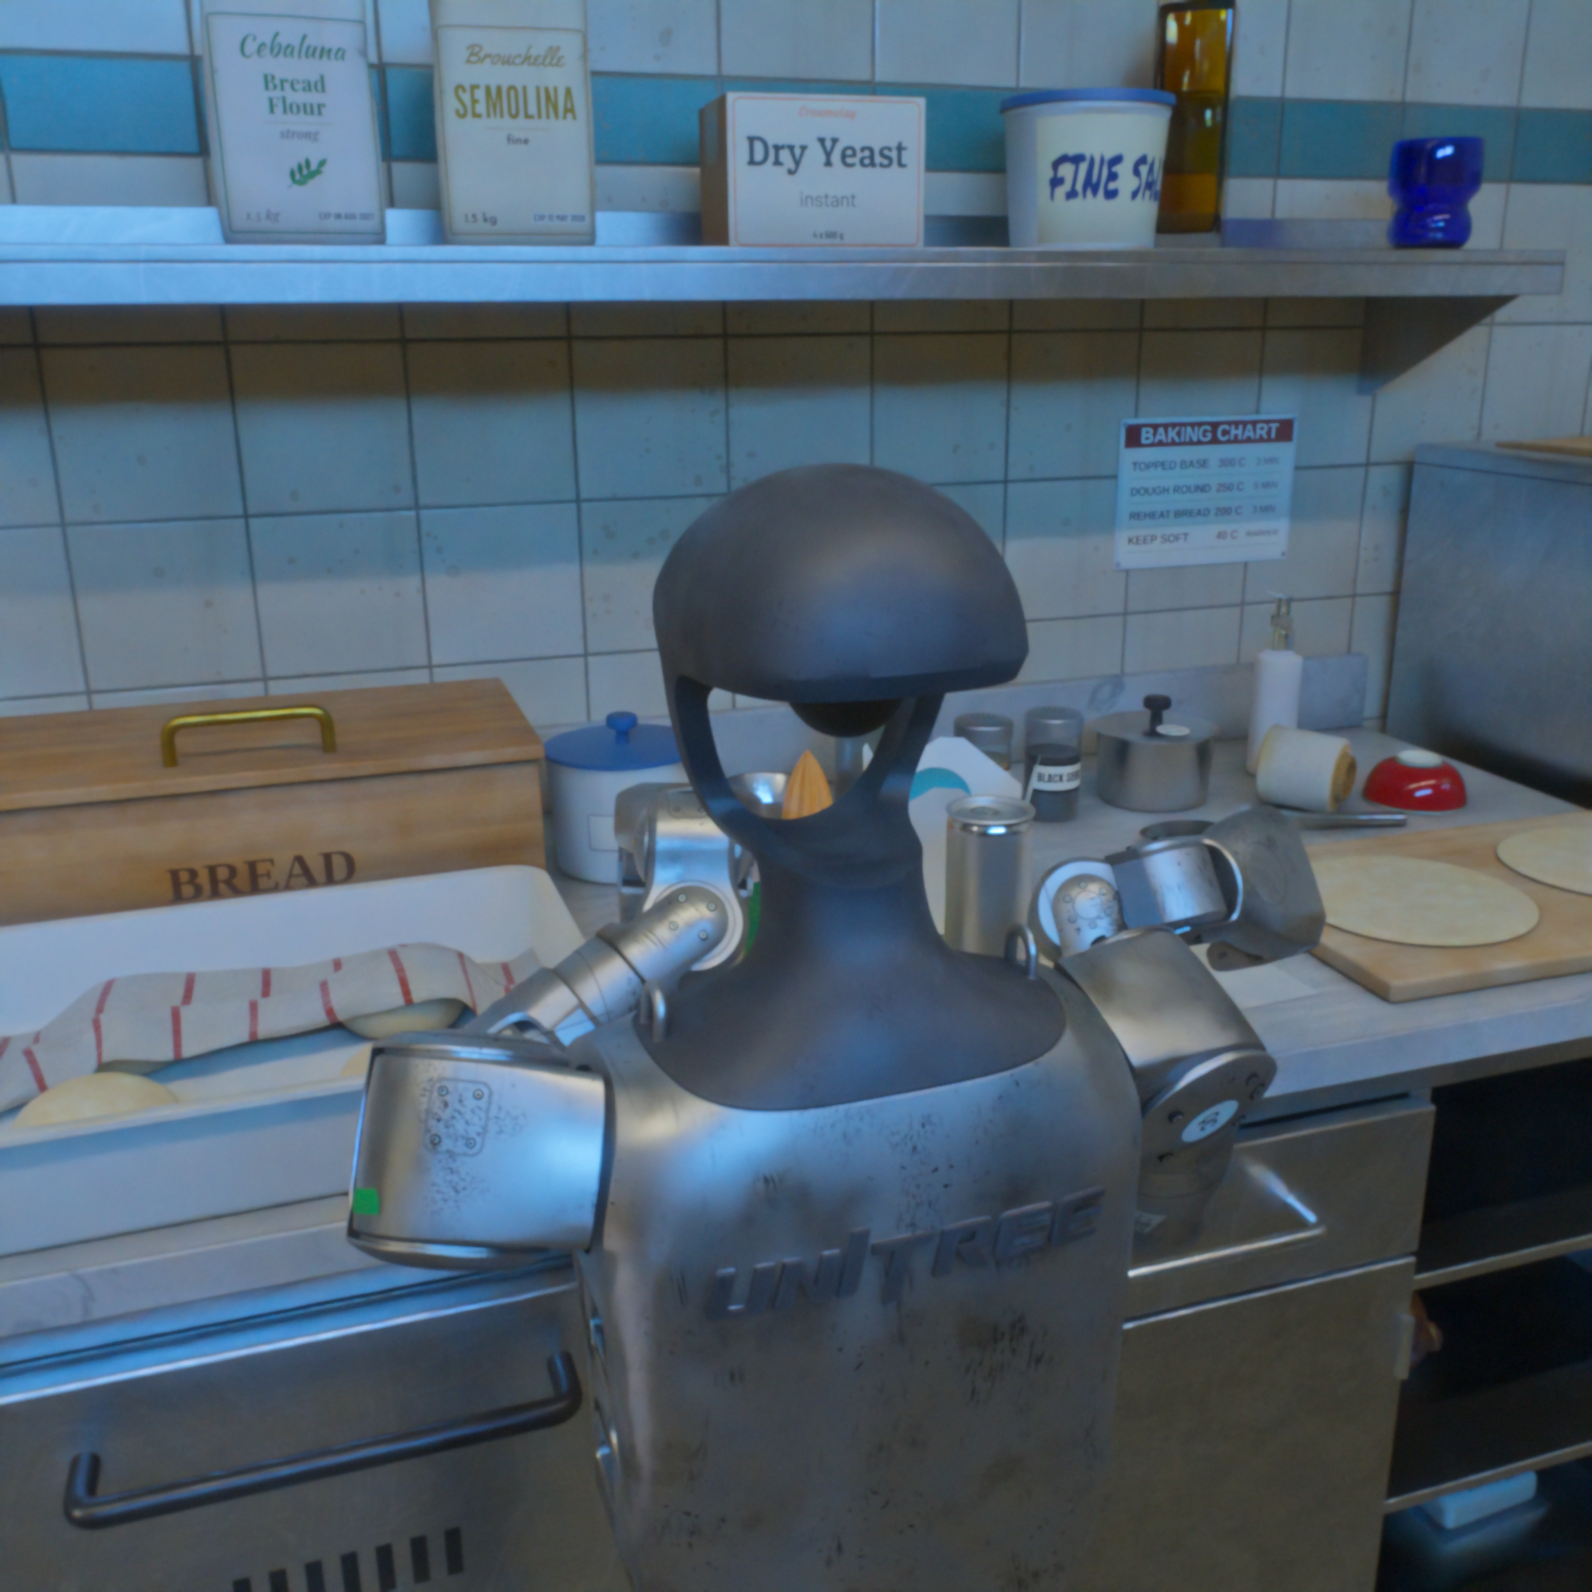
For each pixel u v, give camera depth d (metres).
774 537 0.476
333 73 1.154
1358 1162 1.085
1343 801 1.534
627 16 1.362
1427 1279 1.176
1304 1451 1.151
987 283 1.261
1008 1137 0.529
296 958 1.110
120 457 1.332
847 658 0.461
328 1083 0.832
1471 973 1.100
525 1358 0.909
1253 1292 1.093
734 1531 0.538
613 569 1.497
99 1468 0.834
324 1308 0.885
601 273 1.162
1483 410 1.768
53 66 1.237
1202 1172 0.675
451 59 1.180
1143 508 1.659
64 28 1.233
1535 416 1.793
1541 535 1.560
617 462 1.470
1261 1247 1.017
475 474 1.431
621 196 1.403
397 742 1.163
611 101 1.378
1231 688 1.735
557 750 1.335
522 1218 0.506
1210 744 1.504
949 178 1.495
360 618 1.435
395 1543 0.916
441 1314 0.883
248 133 1.142
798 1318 0.515
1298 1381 1.128
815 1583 0.558
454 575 1.451
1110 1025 0.578
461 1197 0.507
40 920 1.080
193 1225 0.836
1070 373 1.592
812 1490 0.542
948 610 0.469
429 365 1.391
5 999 1.050
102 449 1.326
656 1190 0.500
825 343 1.501
